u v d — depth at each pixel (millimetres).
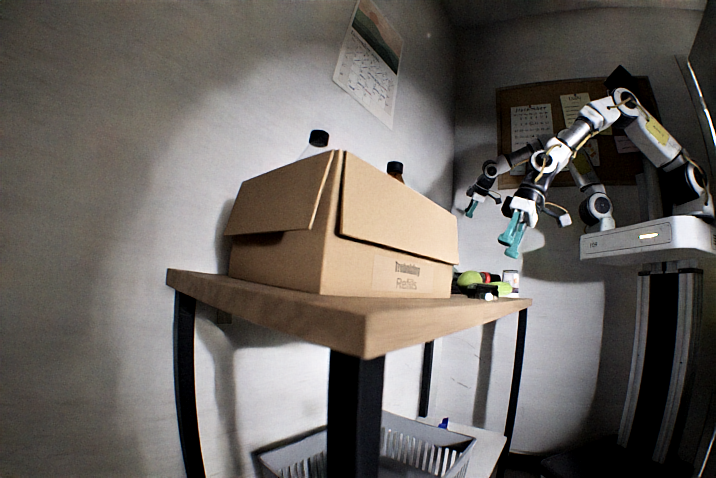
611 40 1121
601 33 1151
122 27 226
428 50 1220
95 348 243
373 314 160
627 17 1072
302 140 619
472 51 1534
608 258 764
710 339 766
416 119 1113
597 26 1164
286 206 296
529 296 1196
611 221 822
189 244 401
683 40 901
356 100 782
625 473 579
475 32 1547
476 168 1411
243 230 338
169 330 360
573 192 1166
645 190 824
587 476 616
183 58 344
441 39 1372
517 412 1122
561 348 1090
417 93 1120
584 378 1017
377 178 330
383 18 876
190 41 346
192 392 348
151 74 300
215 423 408
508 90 1373
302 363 620
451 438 636
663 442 573
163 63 314
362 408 171
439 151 1316
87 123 223
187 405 336
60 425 156
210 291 260
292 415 577
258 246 343
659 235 559
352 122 773
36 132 149
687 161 514
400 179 1010
